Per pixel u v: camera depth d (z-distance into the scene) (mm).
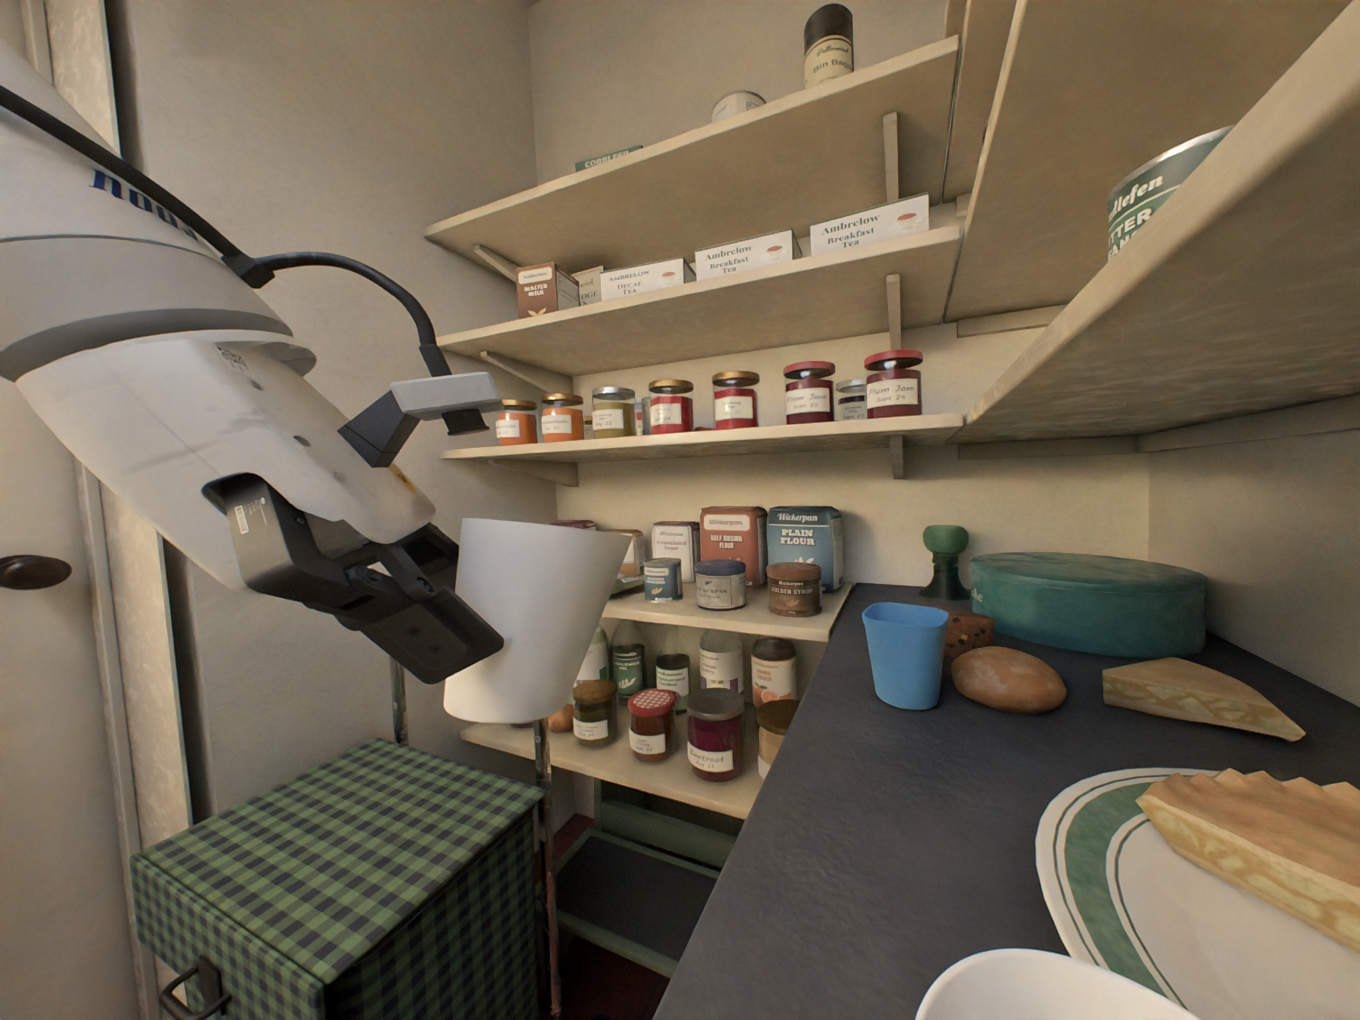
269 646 608
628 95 965
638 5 942
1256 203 97
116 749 580
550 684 192
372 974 377
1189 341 197
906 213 541
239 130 589
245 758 585
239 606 582
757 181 682
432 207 831
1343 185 91
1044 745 318
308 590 126
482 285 927
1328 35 73
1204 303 153
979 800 265
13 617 532
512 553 185
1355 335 194
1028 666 375
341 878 432
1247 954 172
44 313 123
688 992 169
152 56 521
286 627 625
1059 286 620
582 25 997
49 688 553
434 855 457
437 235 807
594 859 802
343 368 694
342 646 687
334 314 684
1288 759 297
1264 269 128
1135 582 467
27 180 123
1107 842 218
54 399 120
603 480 1056
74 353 139
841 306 673
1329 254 120
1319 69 74
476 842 472
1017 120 329
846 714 367
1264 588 460
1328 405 362
